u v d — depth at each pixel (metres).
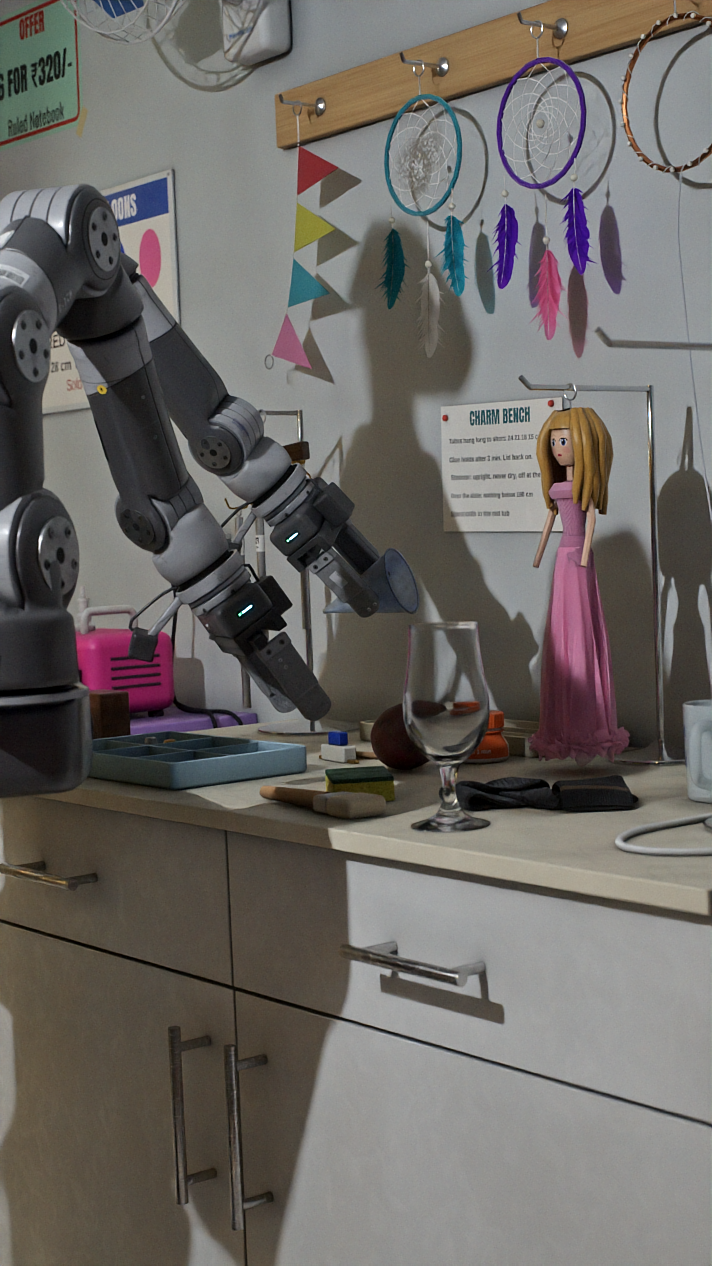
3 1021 2.189
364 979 1.654
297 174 2.462
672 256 2.047
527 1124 1.502
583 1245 1.462
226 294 2.698
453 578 2.360
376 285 2.438
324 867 1.688
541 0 2.174
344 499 1.999
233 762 1.973
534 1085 1.493
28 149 3.105
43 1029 2.115
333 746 2.110
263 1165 1.795
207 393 1.943
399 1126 1.630
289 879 1.731
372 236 2.437
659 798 1.747
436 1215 1.599
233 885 1.802
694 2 1.979
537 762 2.037
